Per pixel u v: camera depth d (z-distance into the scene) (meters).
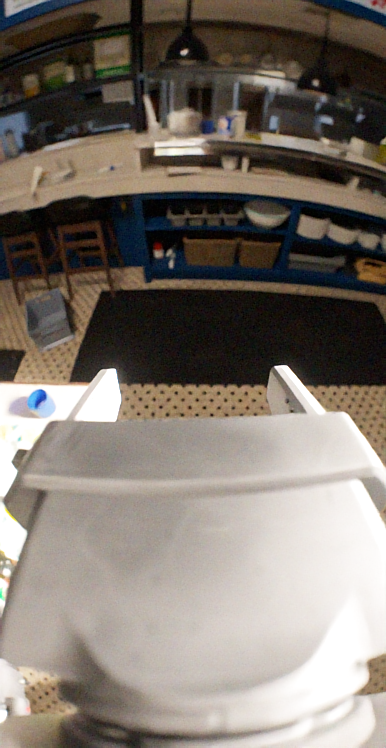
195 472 0.058
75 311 1.929
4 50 0.804
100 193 1.421
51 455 0.059
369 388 1.617
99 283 2.128
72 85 0.979
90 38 0.777
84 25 0.627
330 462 0.060
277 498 0.054
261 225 1.673
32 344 1.736
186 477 0.057
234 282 2.161
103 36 0.718
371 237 1.787
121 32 0.717
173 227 1.731
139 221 1.655
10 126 2.333
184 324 1.858
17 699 0.145
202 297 2.028
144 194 1.490
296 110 2.865
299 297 2.085
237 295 2.057
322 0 0.324
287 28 1.114
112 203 1.741
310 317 1.955
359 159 1.340
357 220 1.970
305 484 0.056
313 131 3.010
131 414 1.468
